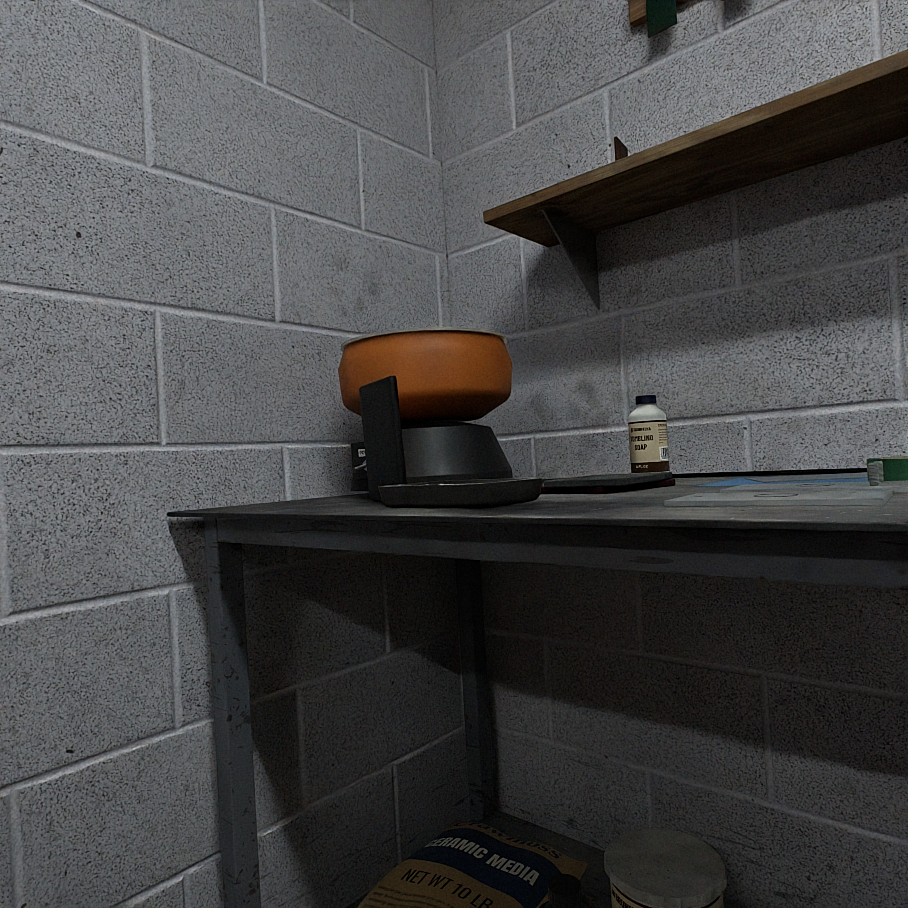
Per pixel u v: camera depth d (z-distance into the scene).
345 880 1.140
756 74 1.003
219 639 0.909
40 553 0.817
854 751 0.941
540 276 1.272
